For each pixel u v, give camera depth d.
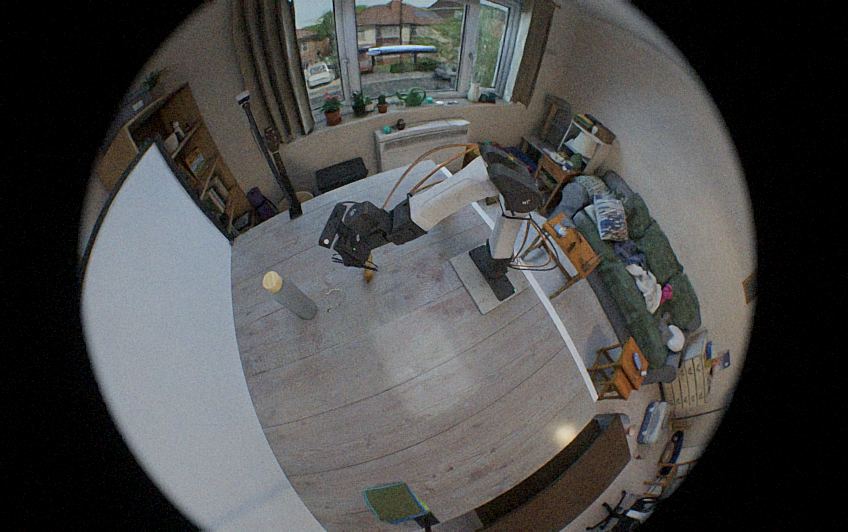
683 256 0.949
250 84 0.650
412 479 0.413
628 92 0.828
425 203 0.413
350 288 0.682
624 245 1.285
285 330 0.605
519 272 0.713
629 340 1.018
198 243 0.492
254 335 0.585
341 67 1.032
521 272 0.713
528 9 0.605
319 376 0.549
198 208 0.513
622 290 1.284
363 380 0.555
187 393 0.232
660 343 0.941
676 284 0.941
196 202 0.494
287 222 0.803
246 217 1.405
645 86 0.585
